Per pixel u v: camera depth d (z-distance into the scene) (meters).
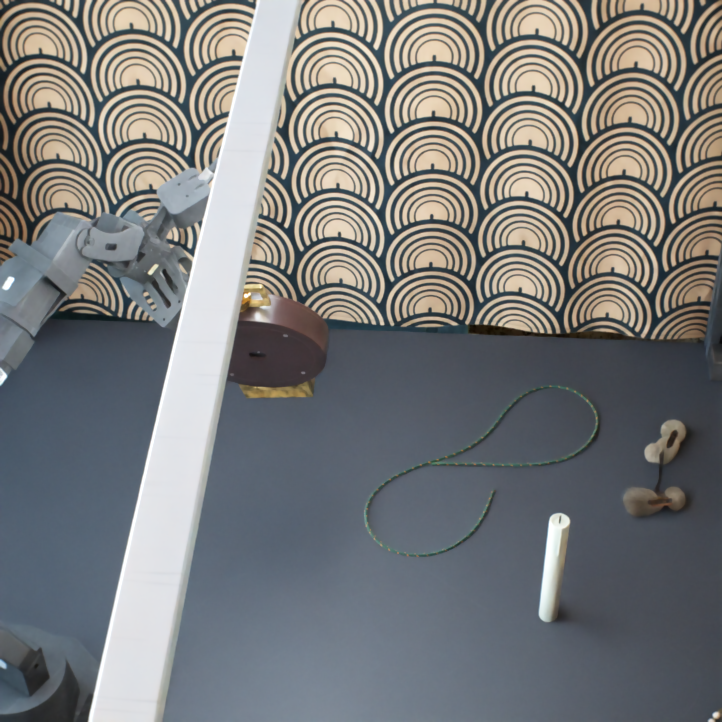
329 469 1.999
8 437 2.048
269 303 1.621
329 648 1.790
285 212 2.082
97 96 1.960
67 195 2.083
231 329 1.015
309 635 1.804
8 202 2.095
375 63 1.904
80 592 1.854
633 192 2.013
